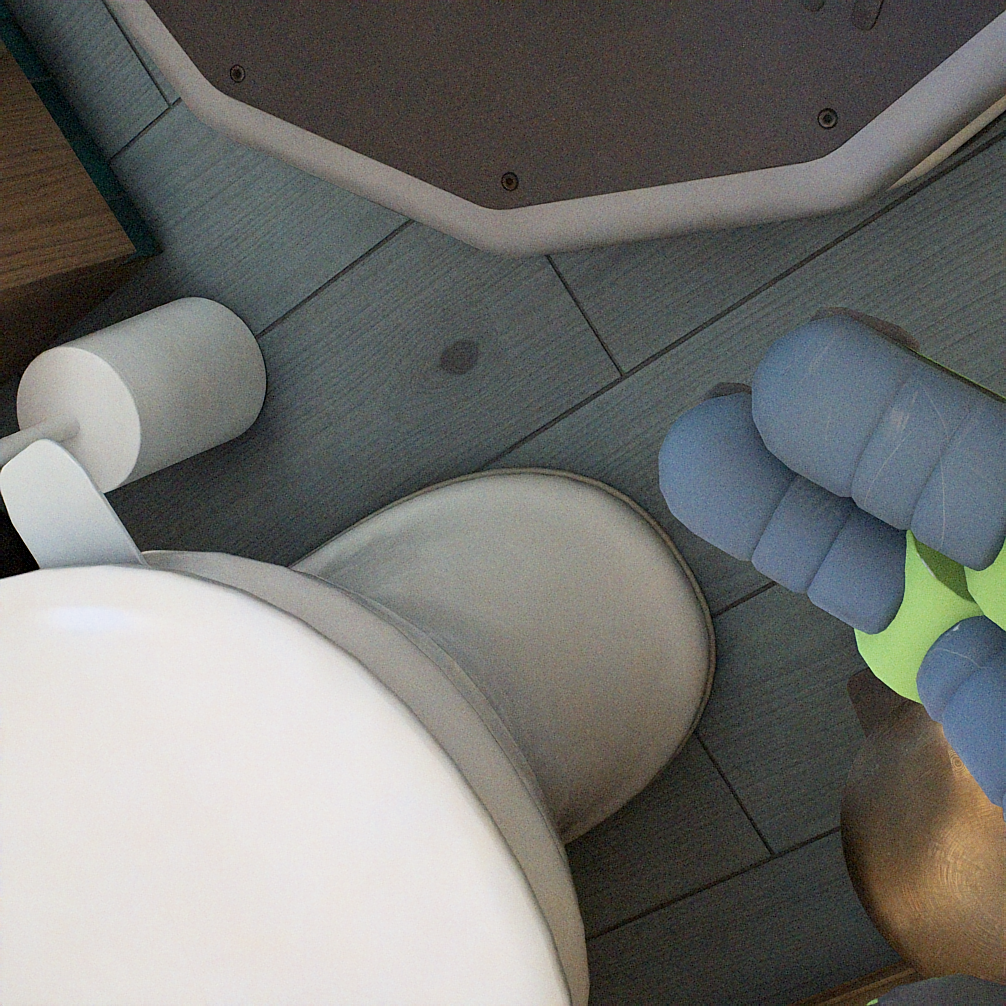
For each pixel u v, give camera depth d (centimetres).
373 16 81.9
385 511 118.5
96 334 113.4
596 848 121.2
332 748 69.9
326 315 118.4
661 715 111.3
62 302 118.6
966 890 81.5
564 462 114.0
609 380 111.1
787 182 76.1
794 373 15.2
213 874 73.9
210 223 120.2
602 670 107.3
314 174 86.2
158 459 113.5
